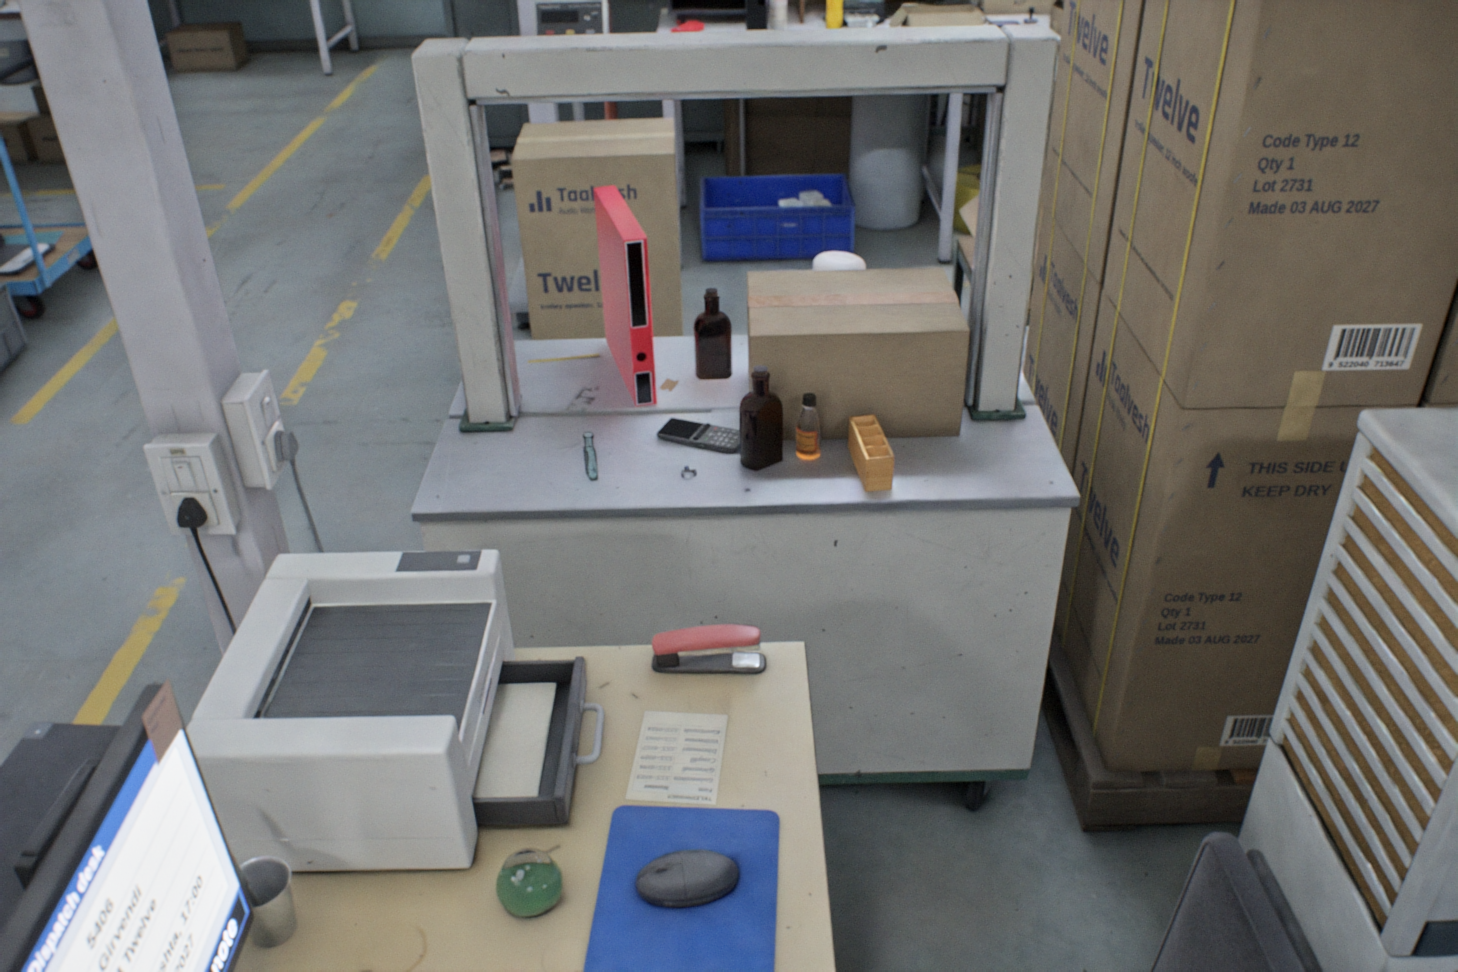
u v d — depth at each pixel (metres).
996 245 1.956
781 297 2.091
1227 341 1.771
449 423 2.149
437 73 1.803
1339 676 1.607
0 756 2.528
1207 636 2.072
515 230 5.123
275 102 7.035
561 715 1.485
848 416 2.048
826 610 2.038
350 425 3.714
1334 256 1.699
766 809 1.370
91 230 1.408
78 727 1.671
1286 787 1.754
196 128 6.609
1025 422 2.107
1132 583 2.084
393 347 4.177
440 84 1.811
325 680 1.353
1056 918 2.133
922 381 2.014
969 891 2.188
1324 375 1.800
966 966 2.055
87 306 4.550
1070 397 2.454
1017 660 2.101
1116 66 2.105
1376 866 1.520
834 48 1.788
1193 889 1.173
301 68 7.746
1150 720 2.177
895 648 2.084
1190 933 1.166
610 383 2.266
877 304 2.058
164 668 2.761
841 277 2.162
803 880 1.285
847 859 2.257
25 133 6.112
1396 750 1.454
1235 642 2.079
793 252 4.755
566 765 1.359
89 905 0.834
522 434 2.110
